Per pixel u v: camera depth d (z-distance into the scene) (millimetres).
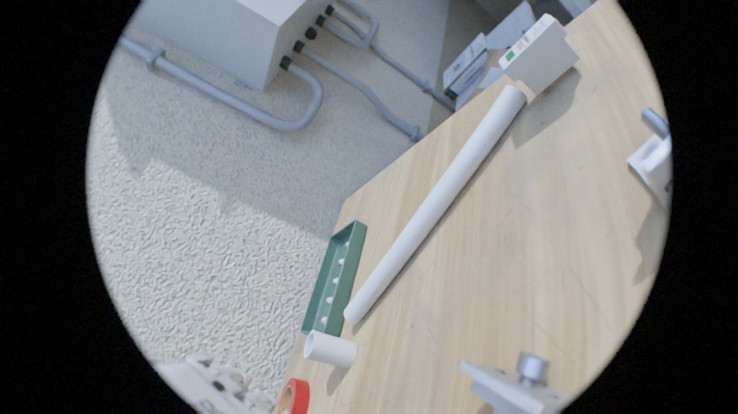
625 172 108
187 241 414
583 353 89
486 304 145
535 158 164
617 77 130
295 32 570
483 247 169
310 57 649
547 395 78
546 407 67
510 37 750
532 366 88
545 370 87
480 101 258
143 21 476
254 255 463
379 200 375
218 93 513
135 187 397
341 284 307
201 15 448
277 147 567
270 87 615
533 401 70
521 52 158
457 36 1296
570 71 167
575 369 88
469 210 198
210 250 428
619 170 111
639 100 113
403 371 174
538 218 142
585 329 94
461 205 209
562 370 93
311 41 745
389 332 211
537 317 116
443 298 178
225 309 406
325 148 630
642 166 82
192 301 385
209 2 422
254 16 433
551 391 85
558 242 125
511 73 169
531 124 180
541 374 86
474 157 201
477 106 258
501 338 126
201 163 472
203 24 465
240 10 427
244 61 525
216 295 407
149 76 471
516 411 80
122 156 400
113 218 361
